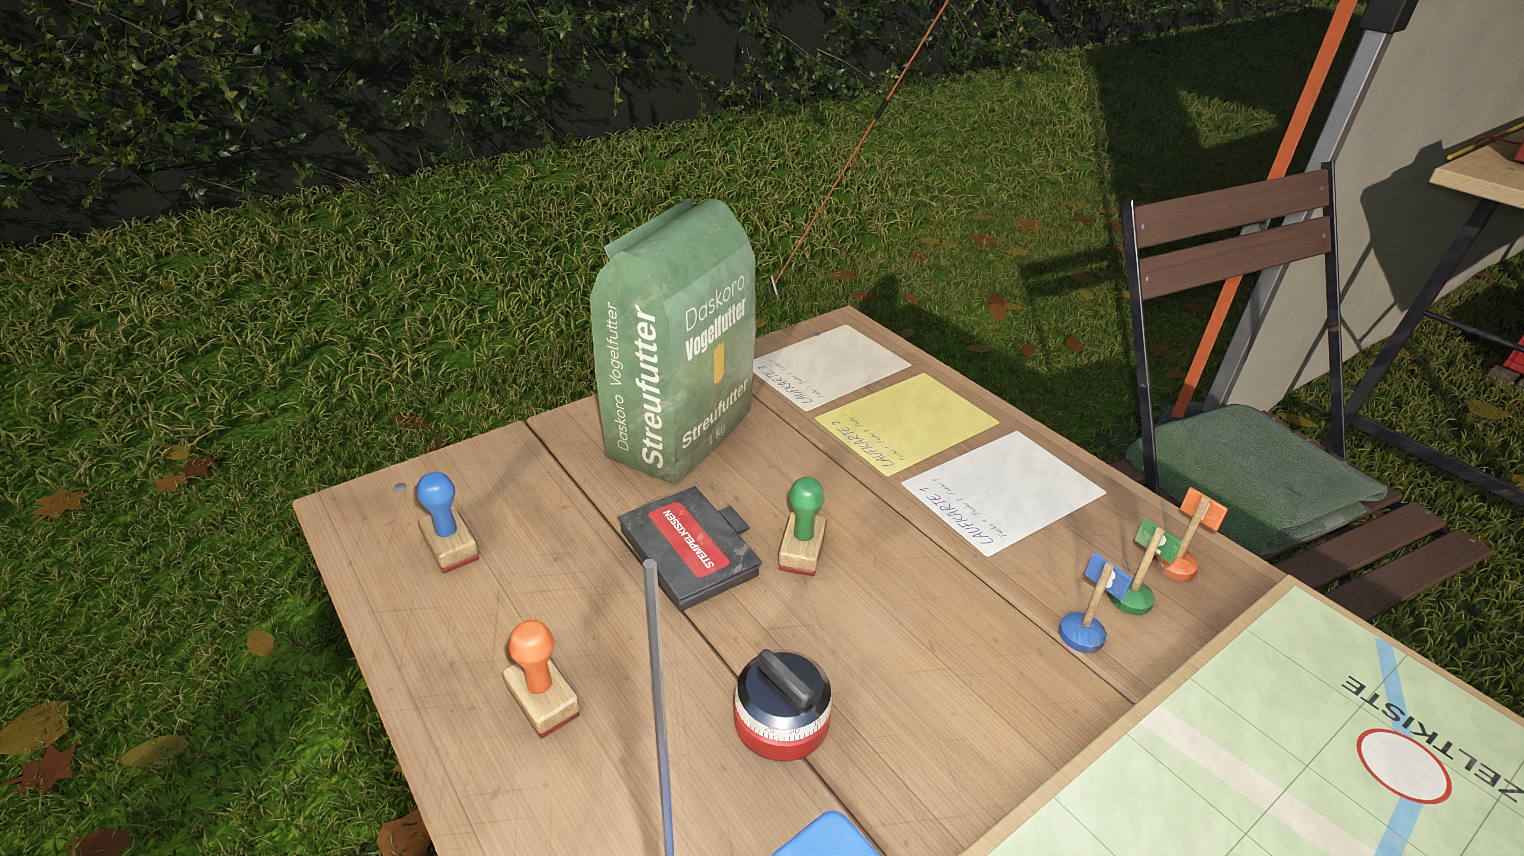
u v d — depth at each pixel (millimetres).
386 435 1938
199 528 1695
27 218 2671
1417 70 1566
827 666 571
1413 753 514
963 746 525
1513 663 1517
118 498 1775
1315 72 1351
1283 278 1702
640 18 3402
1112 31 5526
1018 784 506
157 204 2859
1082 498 719
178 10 2635
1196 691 545
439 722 528
